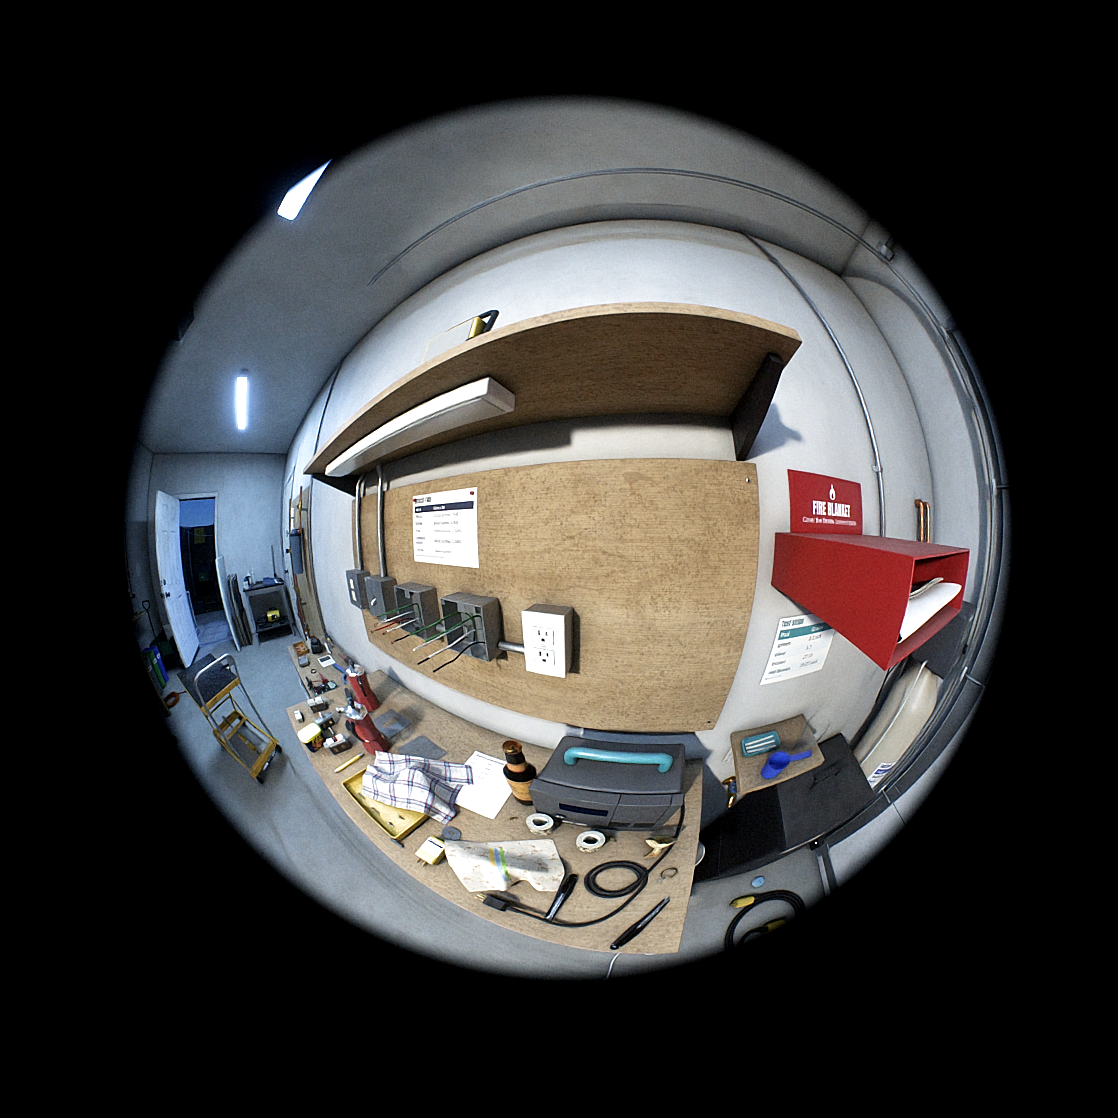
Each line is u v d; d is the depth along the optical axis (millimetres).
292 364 517
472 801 271
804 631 311
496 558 476
